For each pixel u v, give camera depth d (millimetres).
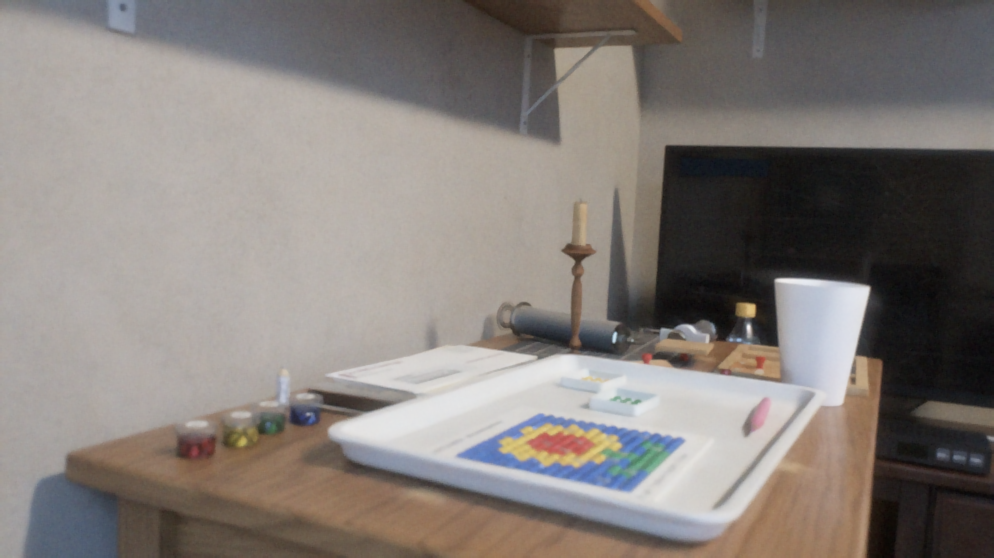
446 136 1039
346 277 871
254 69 724
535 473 535
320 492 503
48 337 566
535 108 1282
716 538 462
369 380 767
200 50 668
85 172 582
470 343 1145
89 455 551
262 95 736
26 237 546
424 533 448
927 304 1397
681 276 1570
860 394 867
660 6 1767
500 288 1219
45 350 565
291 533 473
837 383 809
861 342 1443
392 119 926
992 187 1349
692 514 437
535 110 1283
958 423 1520
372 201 903
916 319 1405
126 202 615
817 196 1462
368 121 885
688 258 1563
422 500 498
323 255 833
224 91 695
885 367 1429
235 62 703
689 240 1560
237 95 709
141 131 622
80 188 579
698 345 1011
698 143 1745
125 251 618
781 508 516
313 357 831
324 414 686
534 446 587
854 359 1068
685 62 1749
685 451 603
